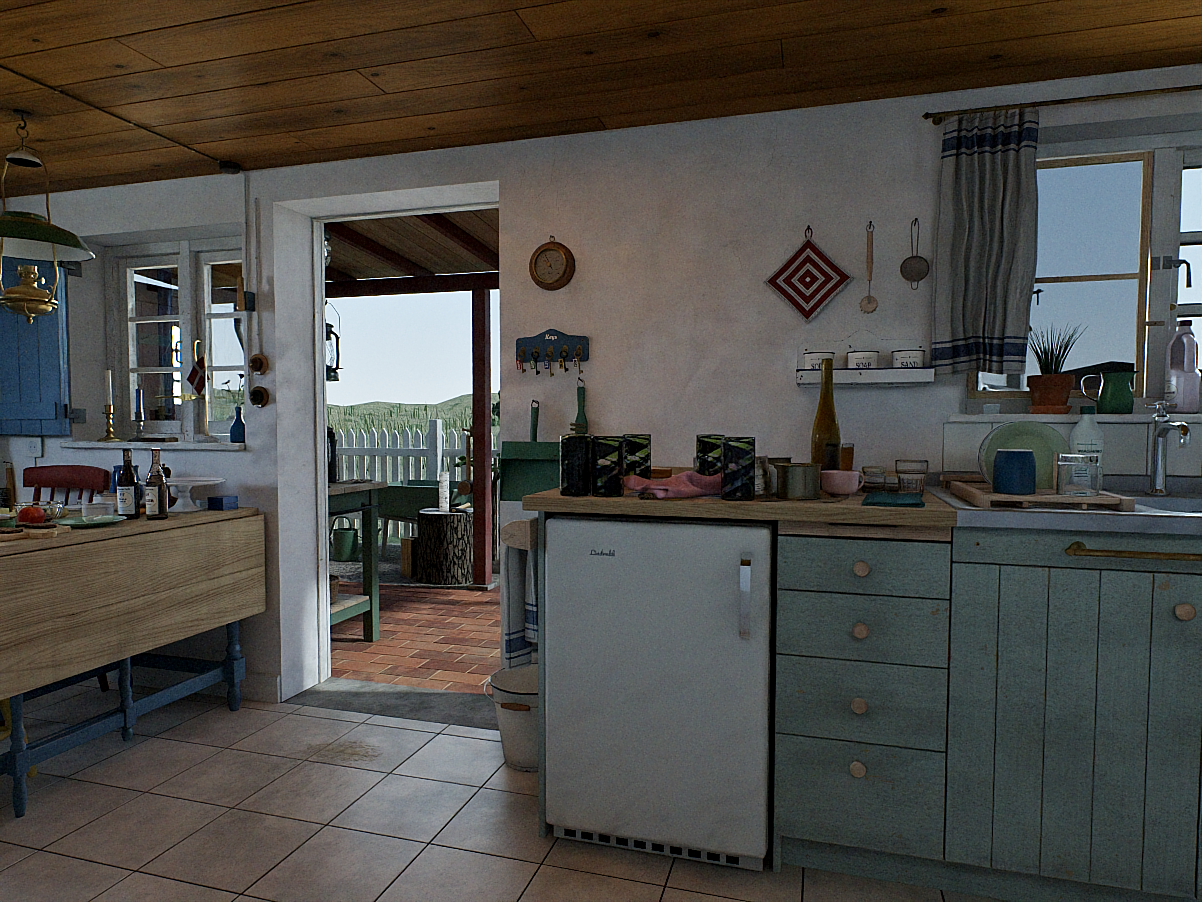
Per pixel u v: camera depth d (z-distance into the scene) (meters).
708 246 2.294
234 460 2.834
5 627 1.894
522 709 2.185
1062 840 1.568
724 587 1.705
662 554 1.743
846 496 1.796
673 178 2.316
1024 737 1.579
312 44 1.832
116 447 2.954
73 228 3.008
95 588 2.128
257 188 2.751
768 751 1.757
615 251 2.378
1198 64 1.919
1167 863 1.515
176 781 2.202
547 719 1.846
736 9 1.672
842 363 2.194
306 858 1.816
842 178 2.177
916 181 2.121
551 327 2.451
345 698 2.865
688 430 2.338
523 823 1.977
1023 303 2.003
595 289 2.402
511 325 2.491
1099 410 2.038
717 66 1.940
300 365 2.897
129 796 2.114
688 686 1.739
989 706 1.596
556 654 1.830
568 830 1.886
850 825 1.689
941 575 1.611
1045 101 1.977
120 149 2.543
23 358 3.028
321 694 2.906
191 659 2.789
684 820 1.757
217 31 1.771
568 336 2.418
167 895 1.673
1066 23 1.727
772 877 1.744
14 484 3.163
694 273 2.310
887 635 1.648
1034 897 1.642
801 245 2.199
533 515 2.499
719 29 1.757
